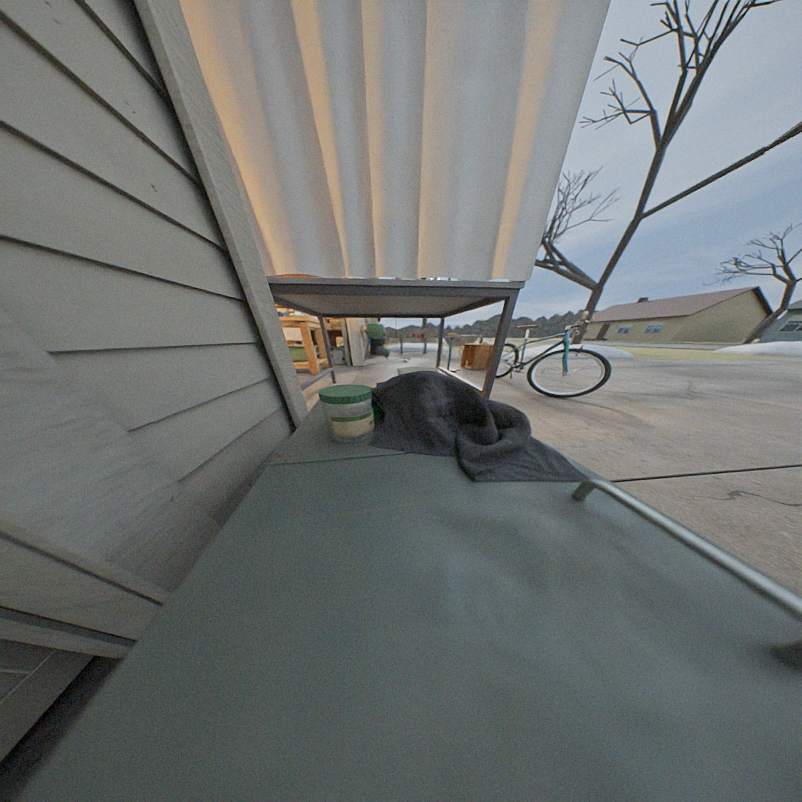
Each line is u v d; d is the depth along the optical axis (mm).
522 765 73
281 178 573
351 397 253
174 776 71
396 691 88
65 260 192
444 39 475
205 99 325
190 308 316
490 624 109
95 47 223
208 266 355
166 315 278
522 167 599
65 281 190
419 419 283
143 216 261
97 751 76
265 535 158
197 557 260
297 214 620
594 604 117
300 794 68
